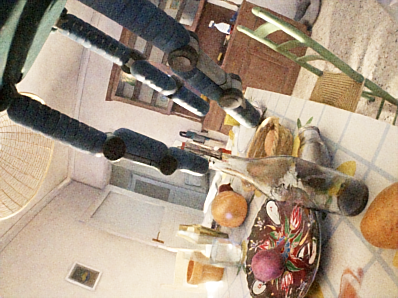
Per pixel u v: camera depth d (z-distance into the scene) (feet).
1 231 4.708
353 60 4.166
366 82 2.191
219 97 0.401
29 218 6.308
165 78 0.520
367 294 0.611
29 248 5.205
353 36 4.225
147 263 6.880
